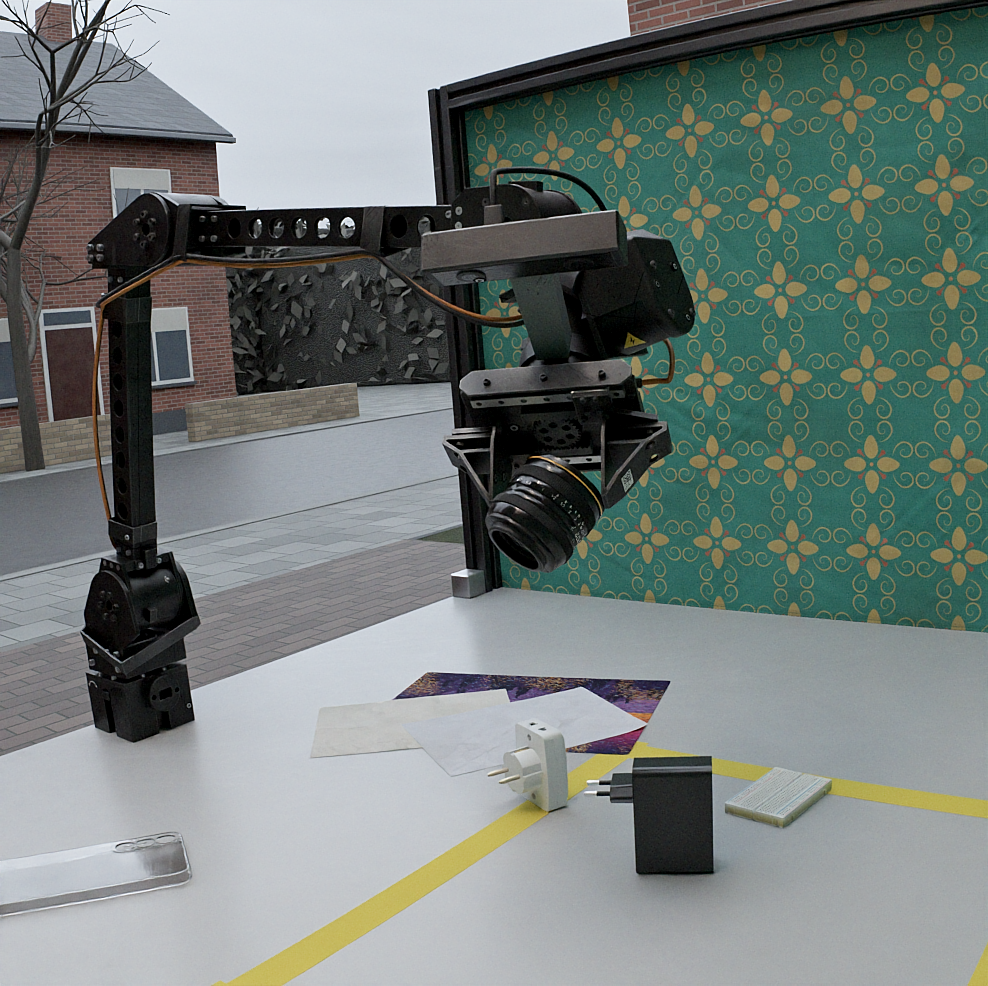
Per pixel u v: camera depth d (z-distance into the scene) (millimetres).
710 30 1252
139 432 1034
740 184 1297
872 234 1200
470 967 623
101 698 1087
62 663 4174
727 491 1378
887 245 1191
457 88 1505
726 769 891
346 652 1351
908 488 1221
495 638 1366
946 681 1038
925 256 1164
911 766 848
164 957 646
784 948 608
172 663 1118
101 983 613
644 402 1438
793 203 1257
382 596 5008
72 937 670
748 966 594
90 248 974
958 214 1130
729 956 607
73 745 1056
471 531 1623
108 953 650
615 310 679
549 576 1587
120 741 1064
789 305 1283
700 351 1372
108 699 1075
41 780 961
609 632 1349
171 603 1076
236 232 923
